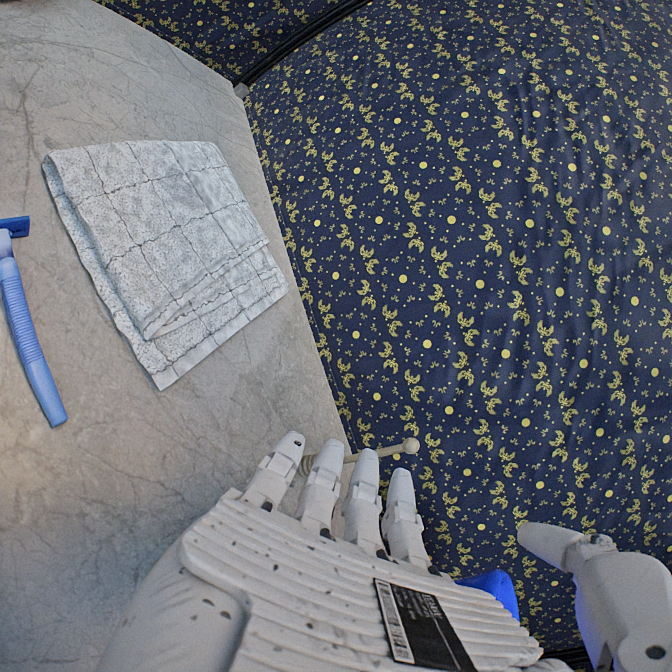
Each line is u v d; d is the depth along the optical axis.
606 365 0.218
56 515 0.100
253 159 0.389
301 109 0.369
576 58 0.201
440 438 0.294
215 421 0.212
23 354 0.106
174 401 0.190
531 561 0.239
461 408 0.285
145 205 0.198
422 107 0.292
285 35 0.357
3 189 0.115
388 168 0.315
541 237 0.245
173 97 0.281
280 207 0.384
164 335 0.192
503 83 0.246
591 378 0.225
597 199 0.215
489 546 0.264
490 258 0.270
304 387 0.315
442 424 0.293
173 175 0.231
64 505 0.106
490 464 0.269
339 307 0.346
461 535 0.279
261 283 0.302
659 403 0.189
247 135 0.399
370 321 0.329
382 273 0.322
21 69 0.120
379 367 0.325
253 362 0.267
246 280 0.278
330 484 0.126
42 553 0.085
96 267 0.160
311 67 0.361
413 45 0.290
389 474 0.320
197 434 0.195
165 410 0.181
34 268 0.130
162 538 0.142
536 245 0.248
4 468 0.088
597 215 0.217
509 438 0.261
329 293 0.352
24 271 0.124
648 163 0.183
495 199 0.264
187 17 0.272
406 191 0.306
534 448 0.249
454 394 0.288
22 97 0.124
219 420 0.215
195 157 0.262
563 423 0.237
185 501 0.166
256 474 0.111
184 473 0.174
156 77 0.262
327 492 0.117
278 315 0.321
